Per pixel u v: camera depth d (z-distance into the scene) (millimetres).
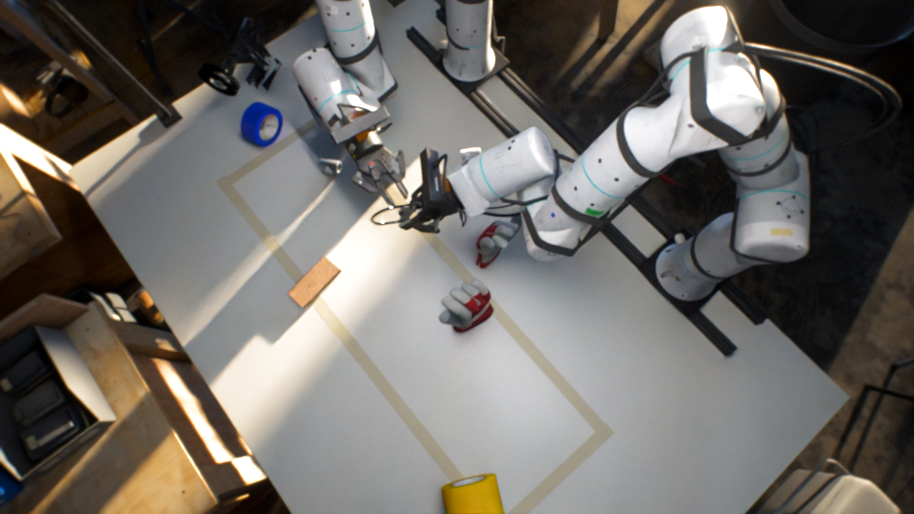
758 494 1117
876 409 1947
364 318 1248
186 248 1310
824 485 1675
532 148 842
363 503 1116
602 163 726
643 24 2545
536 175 869
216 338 1234
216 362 1216
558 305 1256
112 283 2061
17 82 2215
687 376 1199
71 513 1127
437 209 992
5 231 1184
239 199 1354
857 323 2054
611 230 1293
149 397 1206
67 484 1146
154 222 1334
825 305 2079
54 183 1529
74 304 1229
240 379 1203
